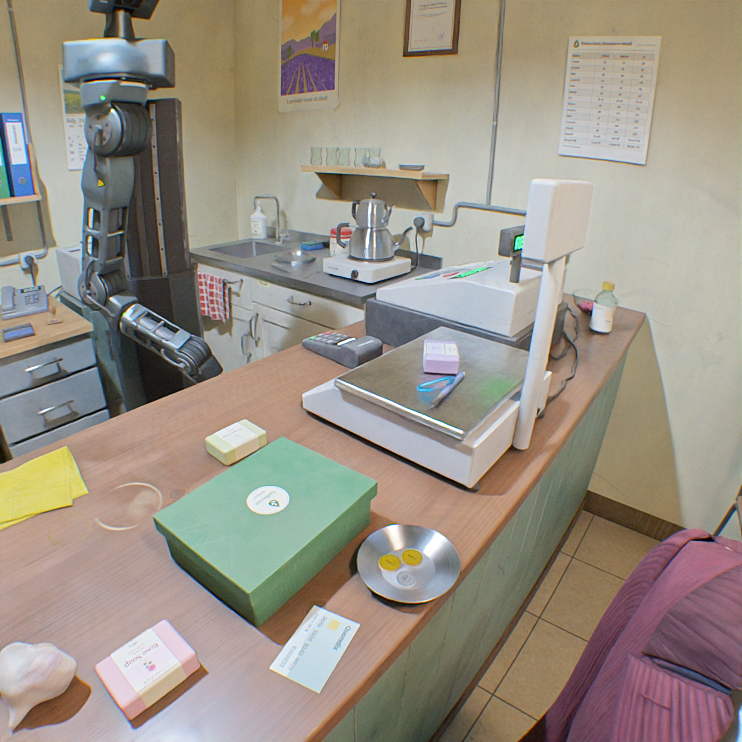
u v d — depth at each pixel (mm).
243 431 707
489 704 1112
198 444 713
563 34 1346
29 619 396
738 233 1228
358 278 1702
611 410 1626
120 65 704
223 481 537
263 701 357
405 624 443
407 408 645
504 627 1207
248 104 2347
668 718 299
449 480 665
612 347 1165
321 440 745
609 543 1680
